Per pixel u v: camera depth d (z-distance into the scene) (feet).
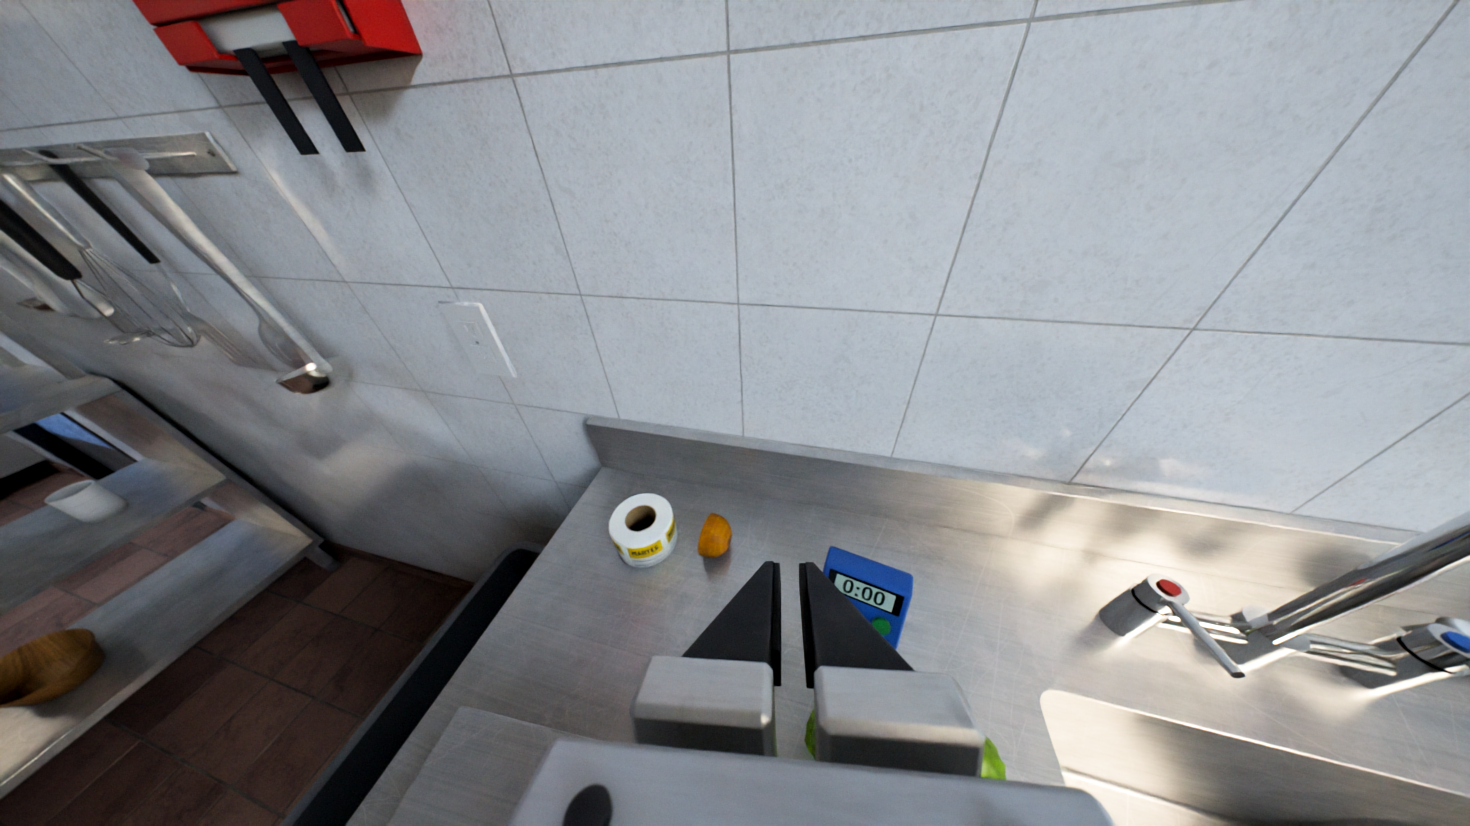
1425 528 1.174
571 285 1.434
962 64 0.814
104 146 1.582
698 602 1.431
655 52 0.935
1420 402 0.977
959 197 0.959
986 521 1.549
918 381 1.309
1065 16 0.738
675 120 1.014
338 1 0.917
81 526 3.359
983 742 0.185
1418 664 1.038
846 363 1.338
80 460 6.212
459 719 1.012
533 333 1.642
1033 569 1.472
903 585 1.224
